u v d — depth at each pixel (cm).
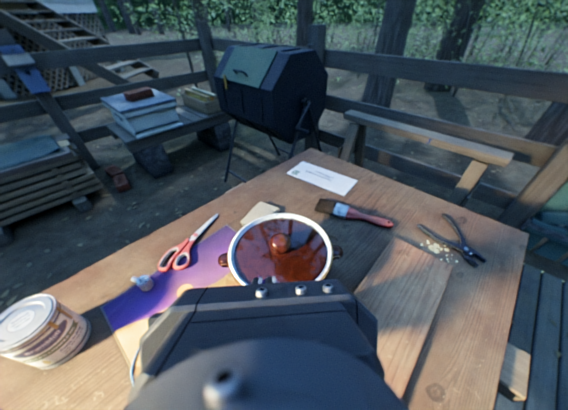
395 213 66.9
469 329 42.6
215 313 10.5
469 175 107.1
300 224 48.0
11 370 38.6
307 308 10.8
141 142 196.3
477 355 39.4
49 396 35.9
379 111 169.1
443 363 38.6
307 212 67.7
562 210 122.0
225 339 8.5
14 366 39.0
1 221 159.2
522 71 111.6
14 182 155.8
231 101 157.0
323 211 66.3
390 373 36.1
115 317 44.7
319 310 10.6
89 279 51.6
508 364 41.2
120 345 41.0
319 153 95.2
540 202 123.9
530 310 120.9
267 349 5.1
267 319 9.9
